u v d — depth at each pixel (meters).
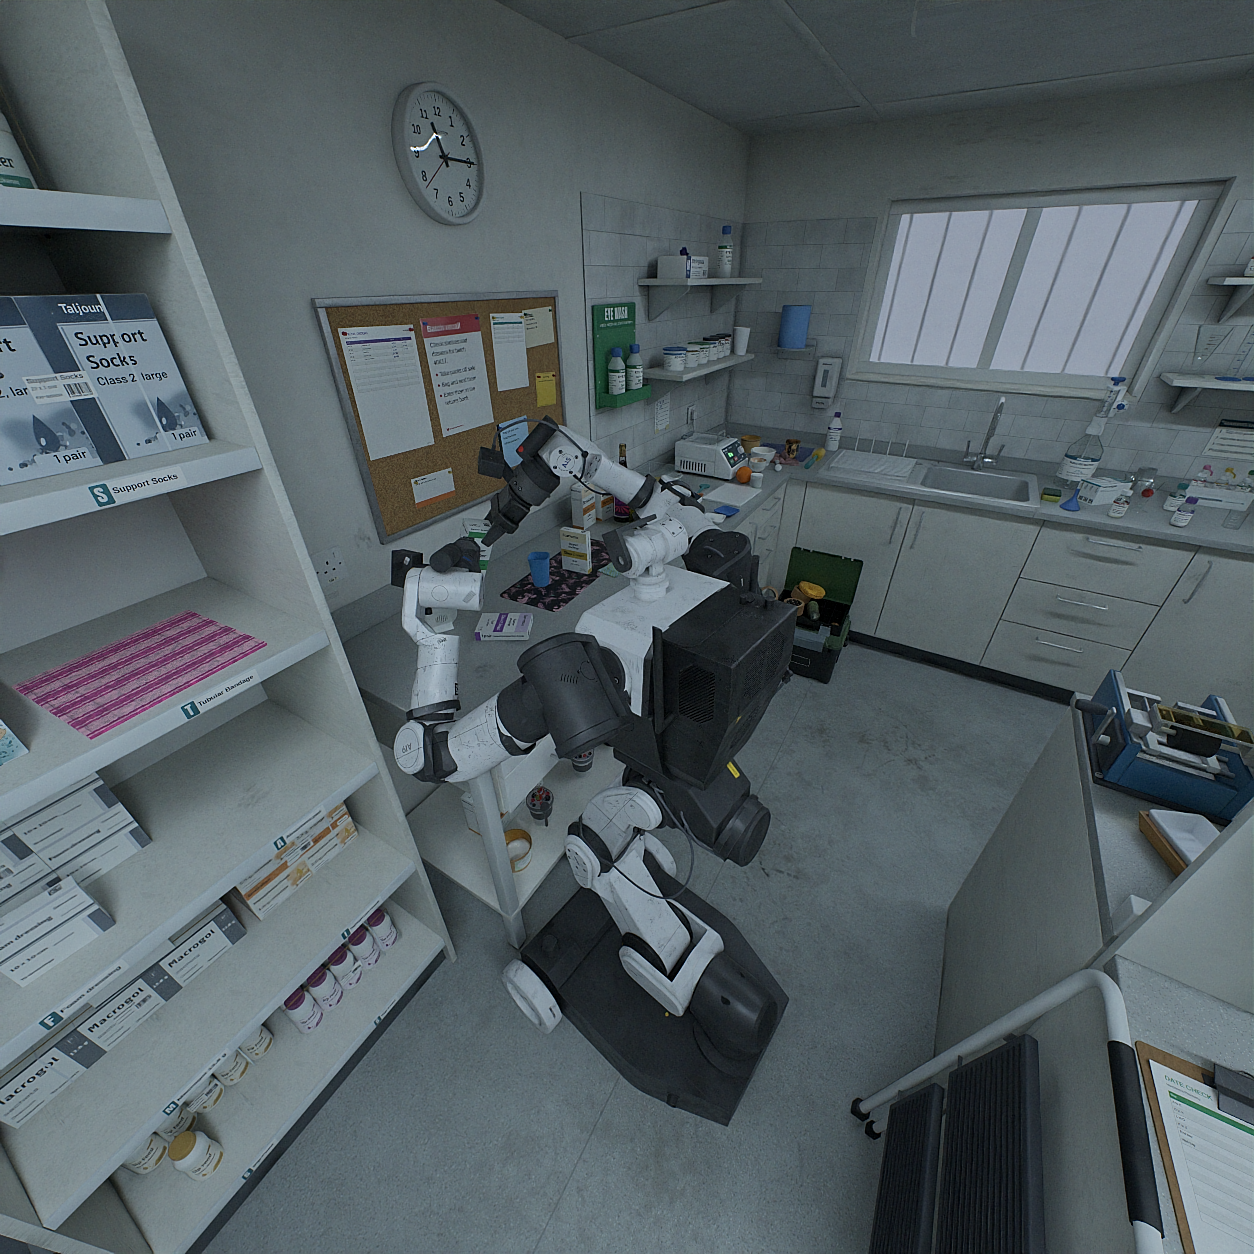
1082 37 1.530
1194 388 2.143
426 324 1.381
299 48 1.016
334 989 1.380
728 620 0.779
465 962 1.621
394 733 1.452
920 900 1.779
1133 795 1.007
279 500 0.819
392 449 1.409
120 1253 0.949
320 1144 1.281
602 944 1.502
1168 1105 0.630
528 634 1.453
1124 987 0.739
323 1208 1.193
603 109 1.730
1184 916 0.701
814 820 2.041
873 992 1.551
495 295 1.549
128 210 0.597
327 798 1.055
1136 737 0.979
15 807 0.657
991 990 1.182
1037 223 2.340
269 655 0.888
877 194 2.475
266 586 0.991
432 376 1.450
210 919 1.113
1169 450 2.374
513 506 1.107
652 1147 1.276
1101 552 2.194
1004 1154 0.776
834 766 2.265
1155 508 2.255
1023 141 2.170
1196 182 2.072
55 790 0.685
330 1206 1.196
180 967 1.081
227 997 1.084
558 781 1.949
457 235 1.410
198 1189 1.121
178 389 0.750
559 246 1.733
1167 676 2.280
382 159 1.198
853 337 2.789
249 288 1.055
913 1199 0.929
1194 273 2.104
